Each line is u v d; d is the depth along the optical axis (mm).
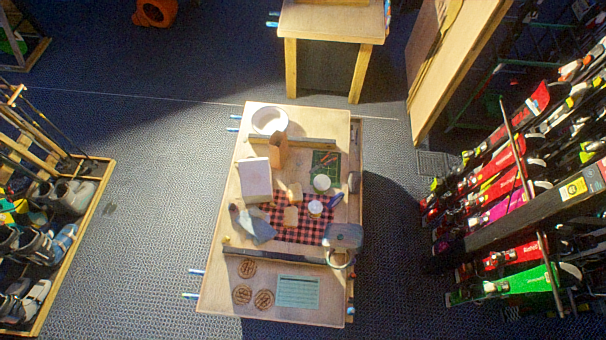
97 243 2428
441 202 2128
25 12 3222
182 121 3025
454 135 2988
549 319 2216
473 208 1814
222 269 1535
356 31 2301
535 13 2180
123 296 2238
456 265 2000
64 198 2262
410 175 2763
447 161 2847
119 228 2485
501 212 1575
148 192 2649
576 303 1582
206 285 1497
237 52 3509
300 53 2717
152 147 2873
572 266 1179
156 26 3648
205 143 2897
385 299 2260
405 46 3606
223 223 1651
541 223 1260
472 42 1876
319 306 1459
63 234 2308
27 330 2092
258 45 3572
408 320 2192
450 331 2165
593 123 1299
